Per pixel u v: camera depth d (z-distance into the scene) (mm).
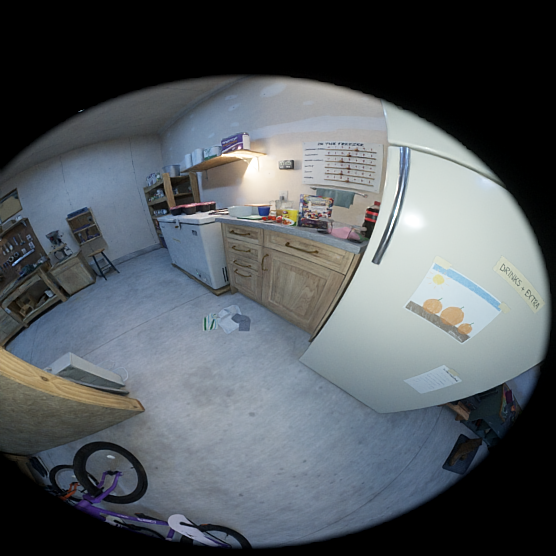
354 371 644
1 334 788
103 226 1881
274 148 626
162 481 341
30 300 1348
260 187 1074
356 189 606
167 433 658
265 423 733
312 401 819
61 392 296
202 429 702
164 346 1177
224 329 1291
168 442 607
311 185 789
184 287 1768
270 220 773
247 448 603
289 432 673
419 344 326
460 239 114
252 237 900
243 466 499
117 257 2506
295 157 630
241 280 1325
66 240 1534
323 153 482
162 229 1620
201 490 322
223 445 620
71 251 1740
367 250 326
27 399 152
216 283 1529
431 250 190
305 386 905
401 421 553
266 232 788
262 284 1148
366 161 372
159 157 1354
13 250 740
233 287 1562
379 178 429
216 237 1162
